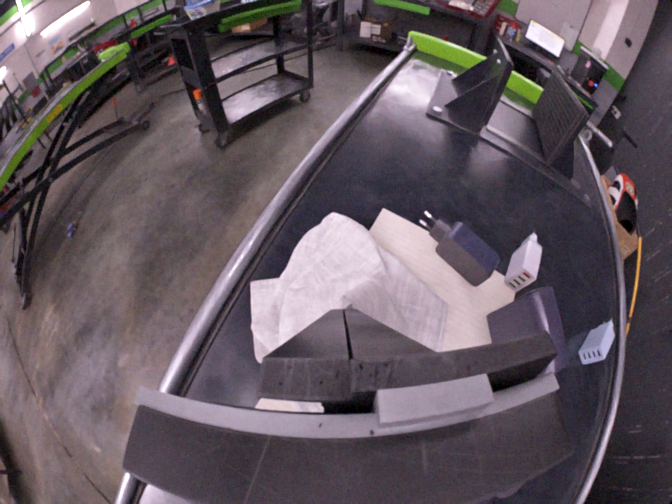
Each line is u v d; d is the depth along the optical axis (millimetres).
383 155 373
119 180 1444
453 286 281
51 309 962
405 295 263
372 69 2120
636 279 795
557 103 333
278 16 1279
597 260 303
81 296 1036
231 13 820
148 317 1030
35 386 672
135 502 129
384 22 2011
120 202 1347
